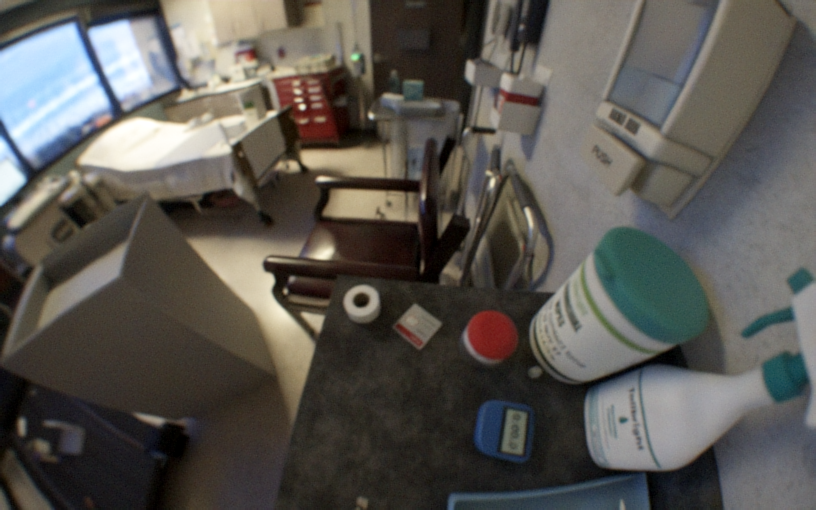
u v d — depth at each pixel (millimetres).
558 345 235
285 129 1758
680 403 120
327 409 241
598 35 297
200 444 768
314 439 218
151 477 518
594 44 314
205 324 648
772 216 92
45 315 321
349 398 251
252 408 921
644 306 137
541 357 269
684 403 116
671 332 124
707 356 148
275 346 1138
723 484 80
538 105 580
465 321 321
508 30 776
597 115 236
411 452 215
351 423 233
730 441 94
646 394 153
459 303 340
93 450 487
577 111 406
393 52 2024
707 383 104
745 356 107
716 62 83
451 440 223
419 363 282
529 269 638
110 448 527
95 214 1230
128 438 588
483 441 207
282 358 1099
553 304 257
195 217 1832
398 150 2649
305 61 1958
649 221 249
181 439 705
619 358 174
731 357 121
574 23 357
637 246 178
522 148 716
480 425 219
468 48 1908
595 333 184
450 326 316
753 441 72
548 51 491
